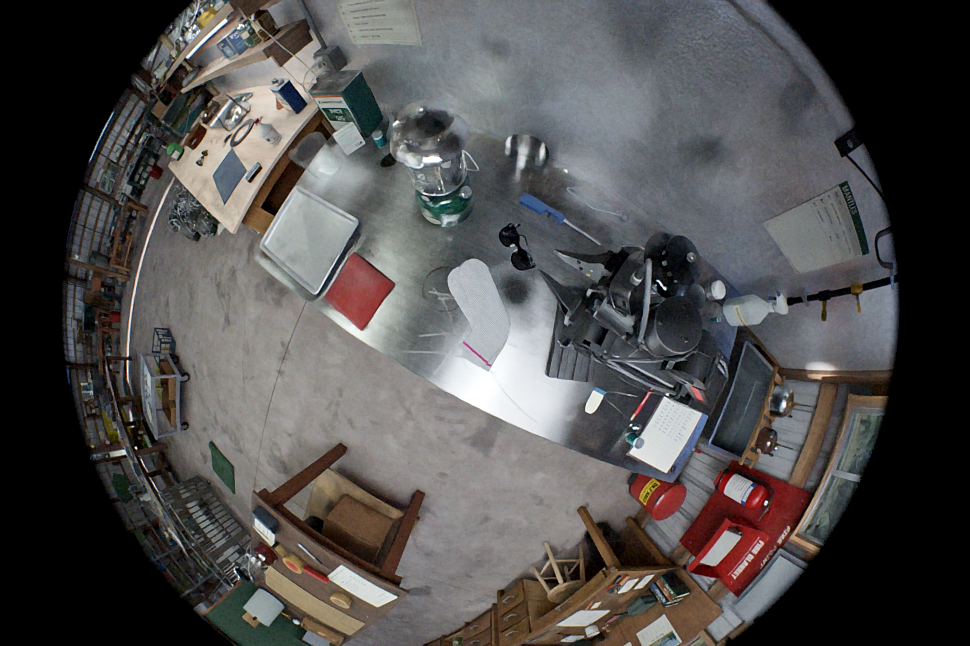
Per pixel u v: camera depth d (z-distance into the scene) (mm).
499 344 660
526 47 375
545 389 655
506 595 1167
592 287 329
